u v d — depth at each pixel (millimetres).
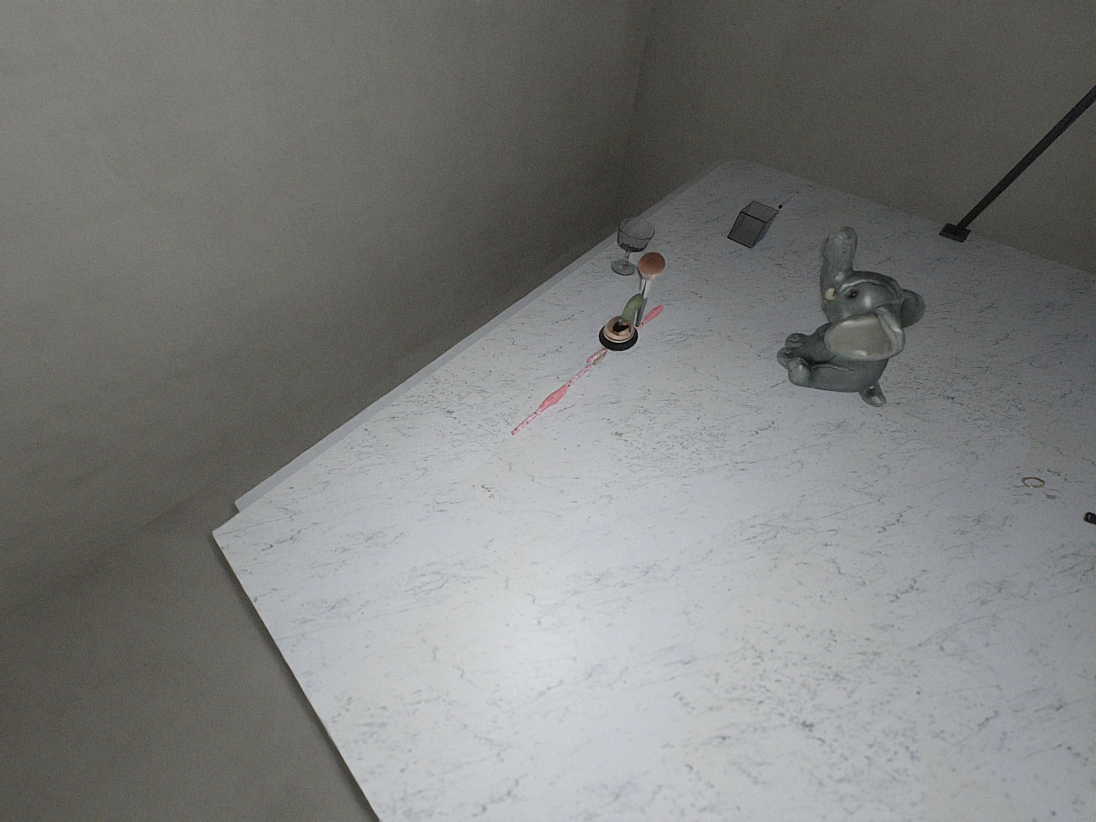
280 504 660
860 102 1465
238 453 1618
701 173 1279
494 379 804
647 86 1954
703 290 950
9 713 1189
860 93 1451
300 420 1746
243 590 1374
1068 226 1299
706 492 661
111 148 882
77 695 1212
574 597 573
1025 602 561
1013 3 1129
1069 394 762
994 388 773
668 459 696
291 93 1046
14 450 1086
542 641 542
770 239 1063
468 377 808
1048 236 1341
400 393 792
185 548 1459
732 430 728
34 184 836
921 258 1007
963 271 976
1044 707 494
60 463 1184
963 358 817
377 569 599
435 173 1487
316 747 1134
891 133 1457
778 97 1624
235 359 1372
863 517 633
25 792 1089
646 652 533
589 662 528
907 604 561
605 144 2090
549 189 1991
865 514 636
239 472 1632
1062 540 608
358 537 627
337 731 491
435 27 1193
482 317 2134
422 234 1611
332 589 584
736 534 621
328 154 1194
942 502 645
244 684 1221
